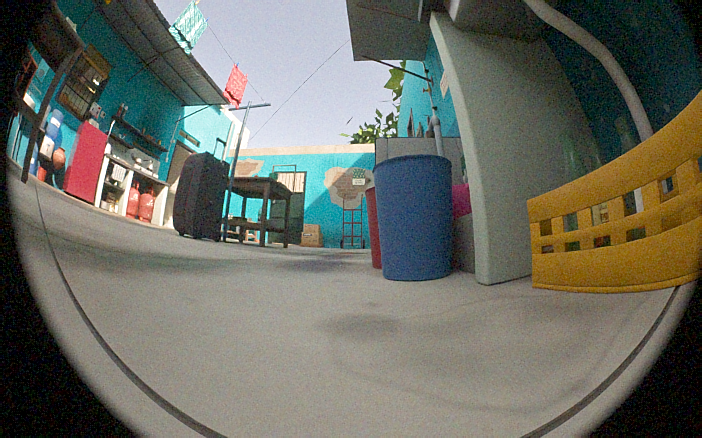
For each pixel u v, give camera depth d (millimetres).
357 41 2109
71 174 960
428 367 94
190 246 766
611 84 275
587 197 148
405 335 153
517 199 337
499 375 65
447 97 1690
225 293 234
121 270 147
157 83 3006
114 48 1690
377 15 1798
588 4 257
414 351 120
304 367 96
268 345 119
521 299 185
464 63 458
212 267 408
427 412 50
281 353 110
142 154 2773
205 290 221
